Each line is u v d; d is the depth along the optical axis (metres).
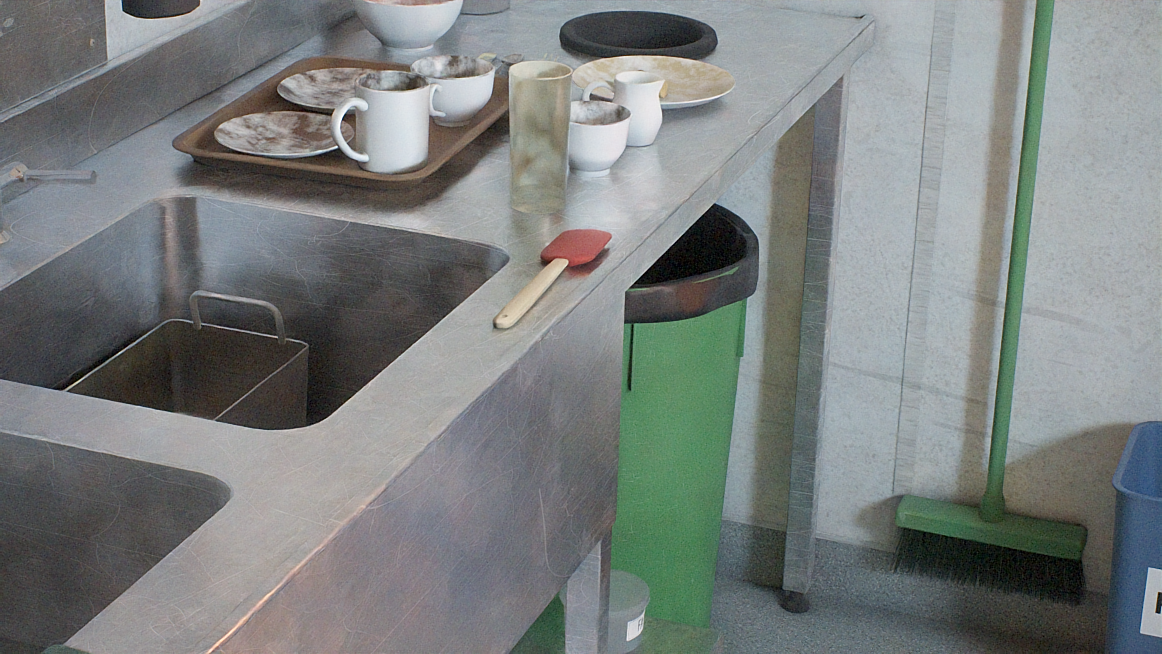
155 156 2.627
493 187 2.563
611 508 2.477
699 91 2.895
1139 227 3.219
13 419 1.986
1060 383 3.339
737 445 3.558
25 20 2.478
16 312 2.285
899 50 3.252
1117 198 3.215
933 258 3.341
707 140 2.736
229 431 1.976
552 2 3.287
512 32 3.139
